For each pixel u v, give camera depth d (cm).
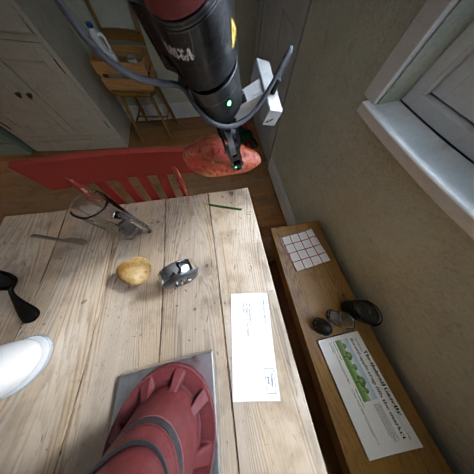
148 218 52.3
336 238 79.8
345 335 62.8
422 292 50.1
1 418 34.5
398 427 53.9
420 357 55.0
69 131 158.0
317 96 80.0
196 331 38.7
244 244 48.1
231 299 41.4
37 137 160.6
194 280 43.7
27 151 167.0
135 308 41.1
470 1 39.7
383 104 53.9
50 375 36.5
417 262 49.6
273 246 87.3
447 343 47.9
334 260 75.9
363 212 63.2
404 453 52.7
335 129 71.2
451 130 45.3
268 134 151.2
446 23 41.4
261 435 32.1
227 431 32.3
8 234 50.3
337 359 59.8
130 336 38.6
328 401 56.2
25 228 51.1
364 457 52.1
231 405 33.7
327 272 73.5
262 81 23.0
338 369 58.7
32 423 33.9
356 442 53.1
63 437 33.0
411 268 51.3
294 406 33.5
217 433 31.1
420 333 53.2
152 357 36.9
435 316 48.7
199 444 29.5
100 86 153.6
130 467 19.9
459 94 45.0
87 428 33.2
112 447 23.1
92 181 50.2
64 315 40.9
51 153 170.5
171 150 44.9
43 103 139.1
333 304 68.0
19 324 40.5
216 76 17.5
